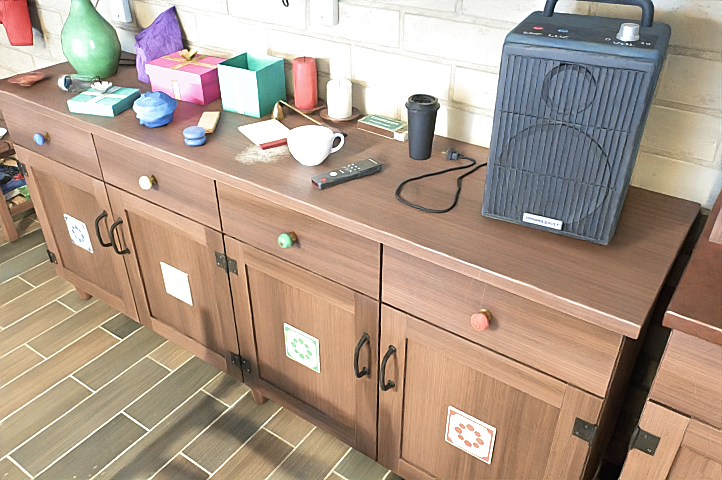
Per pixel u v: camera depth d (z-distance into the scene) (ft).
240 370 5.983
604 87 3.286
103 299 7.150
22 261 8.582
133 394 6.544
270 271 4.990
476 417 4.386
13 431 6.153
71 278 7.410
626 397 5.378
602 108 3.344
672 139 4.206
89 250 6.792
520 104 3.515
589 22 3.598
